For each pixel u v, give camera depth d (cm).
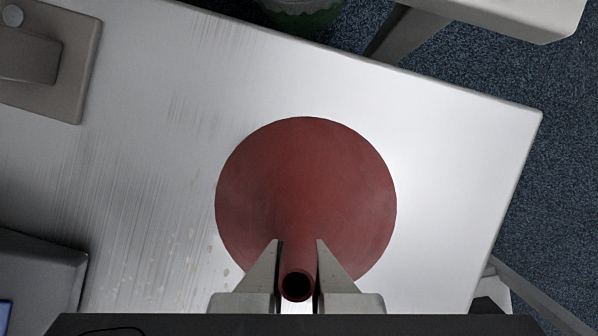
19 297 19.8
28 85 20.5
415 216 21.1
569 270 112.2
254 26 20.2
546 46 104.6
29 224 22.1
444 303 21.7
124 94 20.9
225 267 21.9
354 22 105.9
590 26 103.4
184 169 21.3
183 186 21.4
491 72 106.1
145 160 21.3
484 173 20.6
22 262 19.5
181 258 22.0
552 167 108.6
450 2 20.0
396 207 20.9
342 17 105.9
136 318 8.8
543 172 108.9
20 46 17.3
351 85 20.3
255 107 20.7
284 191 16.8
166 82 20.7
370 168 19.4
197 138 21.0
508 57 105.4
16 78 17.7
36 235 22.2
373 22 105.7
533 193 109.8
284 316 8.9
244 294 10.8
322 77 20.3
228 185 19.9
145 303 22.4
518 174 20.6
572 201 109.6
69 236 22.1
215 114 20.8
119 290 22.4
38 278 19.8
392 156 20.7
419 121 20.4
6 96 20.6
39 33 20.1
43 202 21.9
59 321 8.7
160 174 21.4
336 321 8.7
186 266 22.0
